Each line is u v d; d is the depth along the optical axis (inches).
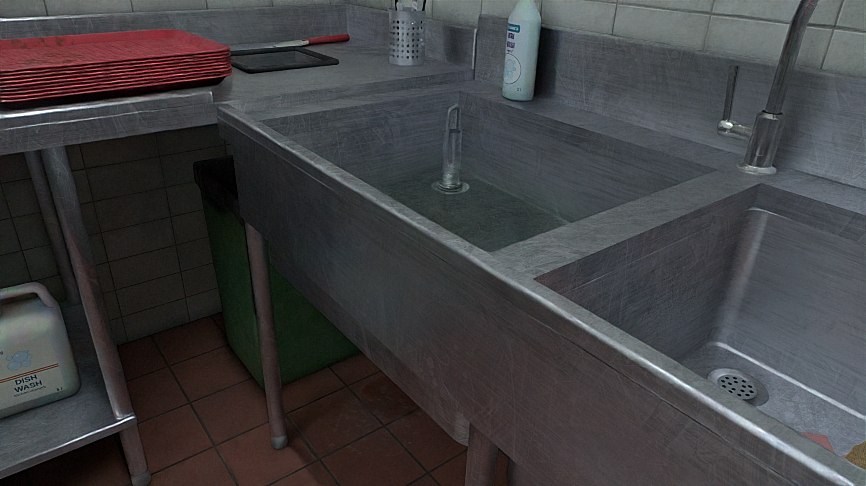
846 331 34.74
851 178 36.25
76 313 66.53
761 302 38.36
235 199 57.44
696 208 32.61
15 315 50.75
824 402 36.31
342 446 61.85
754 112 39.77
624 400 20.03
